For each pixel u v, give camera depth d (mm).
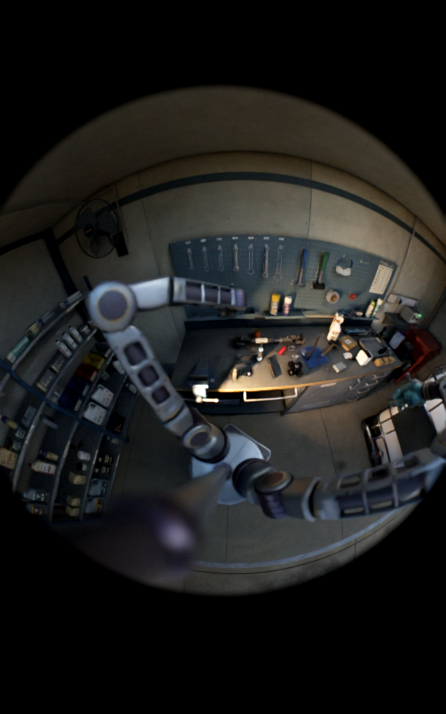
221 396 1610
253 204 694
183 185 601
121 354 264
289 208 679
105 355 1273
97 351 1354
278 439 1318
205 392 835
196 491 87
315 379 905
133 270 1030
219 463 487
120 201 615
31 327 492
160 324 1448
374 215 512
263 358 1109
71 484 521
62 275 892
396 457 497
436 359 835
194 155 458
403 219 390
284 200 645
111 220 536
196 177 565
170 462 1201
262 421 1506
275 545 446
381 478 100
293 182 537
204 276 1063
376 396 1364
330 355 1045
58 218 521
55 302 885
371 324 1288
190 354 1206
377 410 1214
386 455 628
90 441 909
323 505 141
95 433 983
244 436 576
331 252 822
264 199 660
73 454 759
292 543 421
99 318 219
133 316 272
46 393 560
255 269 1005
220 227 822
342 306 1148
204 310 1281
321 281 1008
